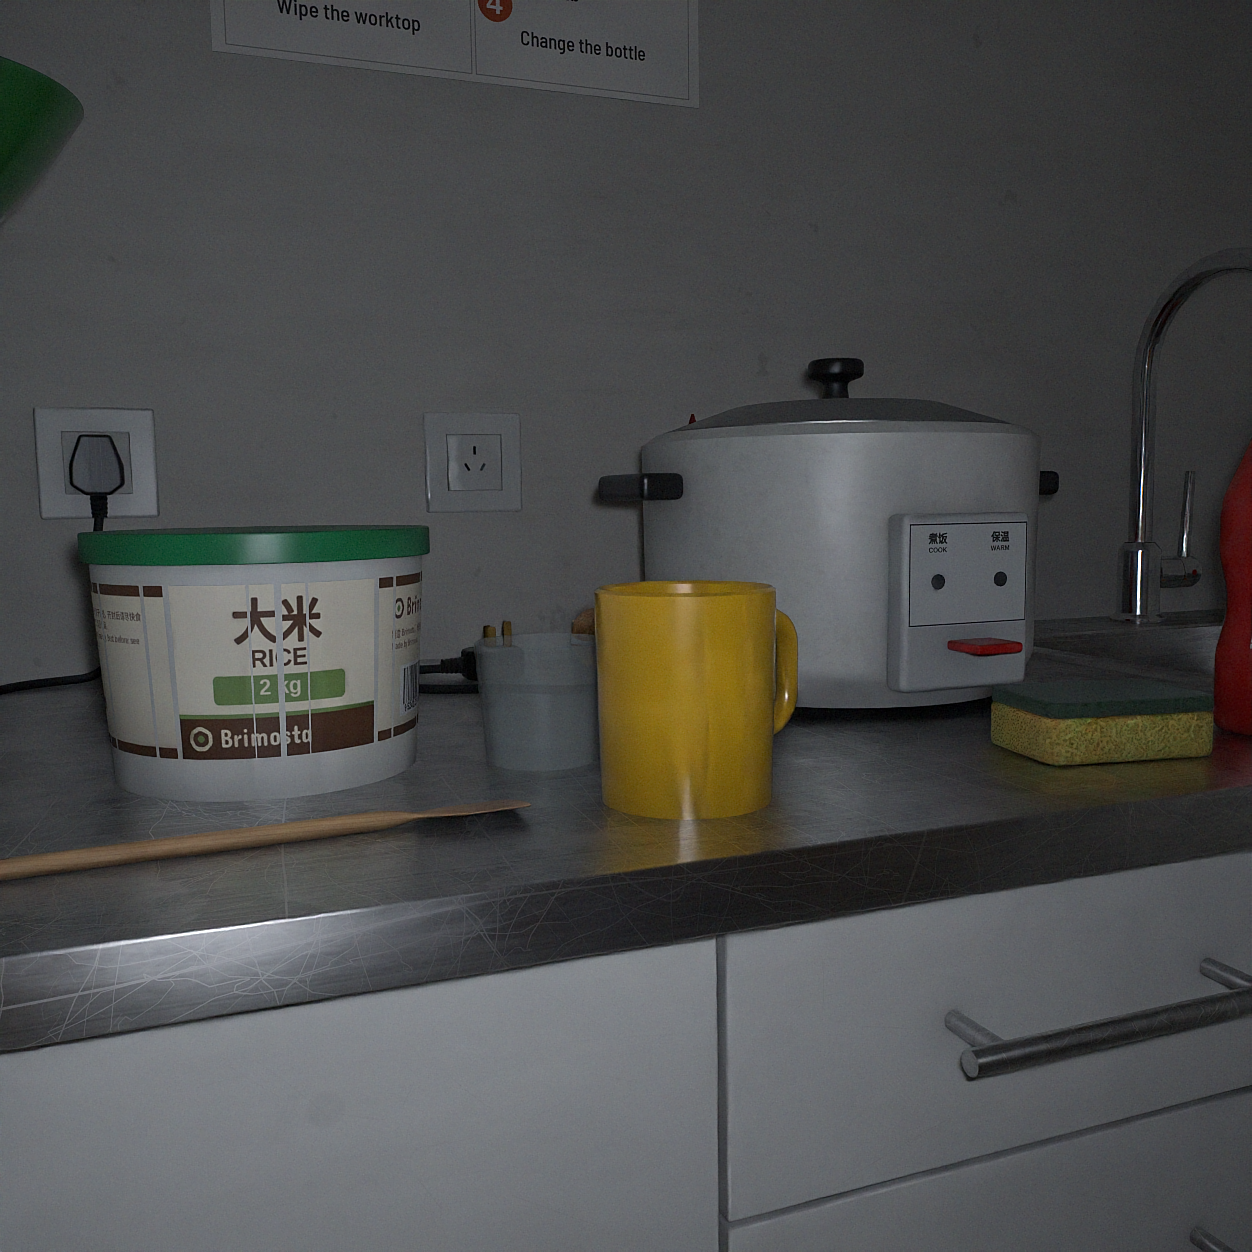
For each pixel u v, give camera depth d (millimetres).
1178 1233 610
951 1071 546
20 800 549
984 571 690
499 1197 468
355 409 988
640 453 1085
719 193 1090
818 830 480
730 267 1101
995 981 550
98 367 914
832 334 1147
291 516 977
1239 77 1303
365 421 992
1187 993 596
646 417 1084
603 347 1063
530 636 1063
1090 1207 586
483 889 413
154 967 374
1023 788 544
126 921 386
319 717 548
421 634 1026
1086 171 1239
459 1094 458
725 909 448
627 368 1073
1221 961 603
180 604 527
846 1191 531
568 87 1026
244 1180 431
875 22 1133
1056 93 1216
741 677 498
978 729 683
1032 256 1224
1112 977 577
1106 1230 591
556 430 1054
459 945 410
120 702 554
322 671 546
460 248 1008
